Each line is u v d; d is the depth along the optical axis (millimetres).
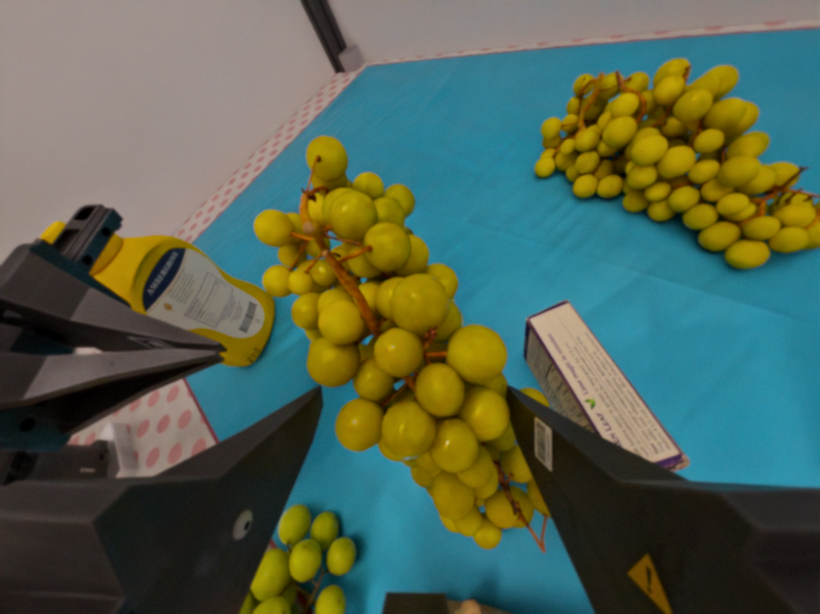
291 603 181
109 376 109
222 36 518
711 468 156
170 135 521
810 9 271
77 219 151
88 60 418
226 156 600
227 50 532
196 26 488
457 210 323
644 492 55
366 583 188
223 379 328
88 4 397
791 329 172
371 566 191
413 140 425
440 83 481
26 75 384
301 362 298
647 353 193
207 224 546
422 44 545
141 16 438
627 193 248
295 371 295
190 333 125
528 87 387
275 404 284
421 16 503
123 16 425
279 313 347
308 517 201
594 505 69
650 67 322
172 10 460
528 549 168
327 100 631
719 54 295
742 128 183
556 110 344
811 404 154
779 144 228
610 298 219
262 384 303
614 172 266
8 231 426
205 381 337
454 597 169
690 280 205
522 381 213
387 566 188
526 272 255
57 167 437
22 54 375
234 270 431
